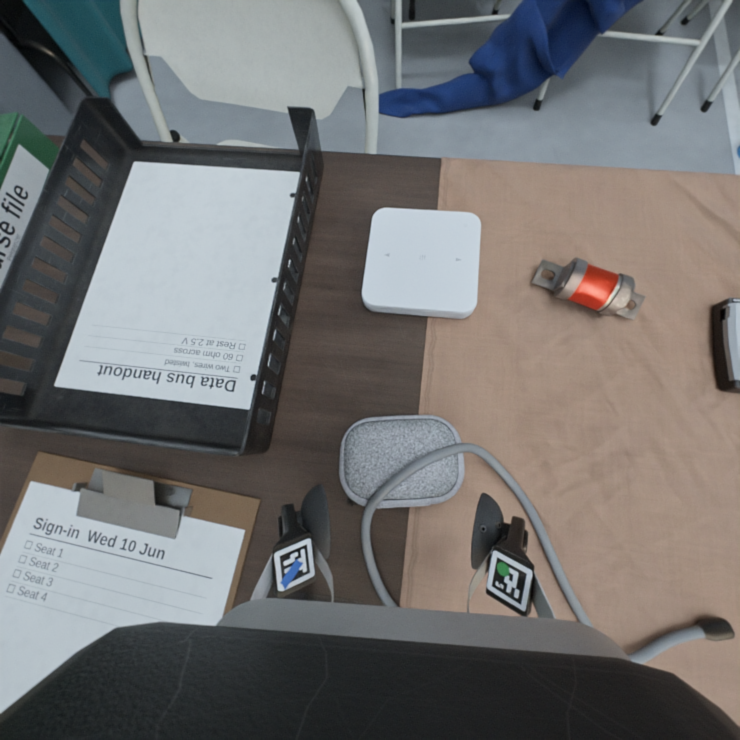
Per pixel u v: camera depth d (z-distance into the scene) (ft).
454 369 1.104
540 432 1.043
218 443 1.068
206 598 0.967
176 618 0.958
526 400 1.069
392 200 1.277
